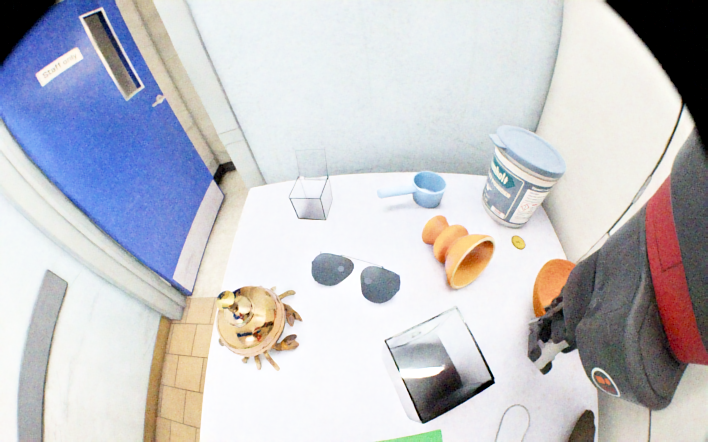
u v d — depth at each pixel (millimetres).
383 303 303
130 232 944
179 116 1285
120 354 991
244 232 390
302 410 265
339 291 319
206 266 1556
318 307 314
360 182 396
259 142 392
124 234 906
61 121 379
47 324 553
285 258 353
